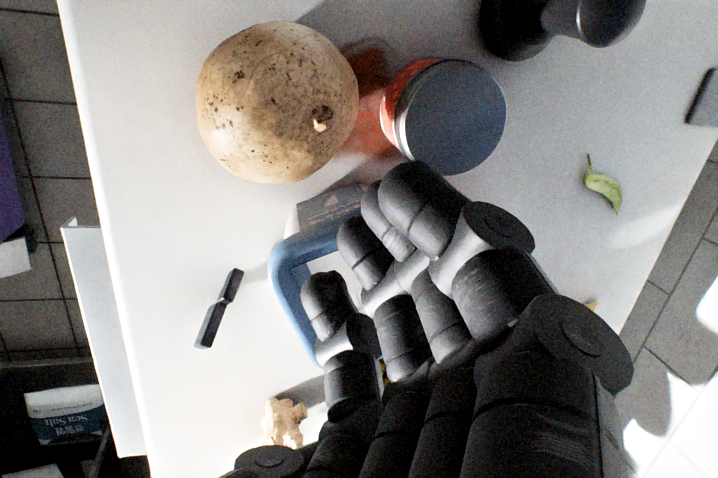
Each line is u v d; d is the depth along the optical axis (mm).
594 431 67
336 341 194
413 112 276
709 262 558
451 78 271
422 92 271
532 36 289
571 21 235
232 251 361
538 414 68
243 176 264
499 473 62
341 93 247
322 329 198
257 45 220
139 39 273
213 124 230
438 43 315
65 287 1233
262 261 372
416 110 276
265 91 220
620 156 401
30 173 1066
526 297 91
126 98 287
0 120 912
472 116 286
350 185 343
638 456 665
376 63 312
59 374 1193
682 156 418
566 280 466
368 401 175
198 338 351
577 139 382
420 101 273
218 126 229
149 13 267
